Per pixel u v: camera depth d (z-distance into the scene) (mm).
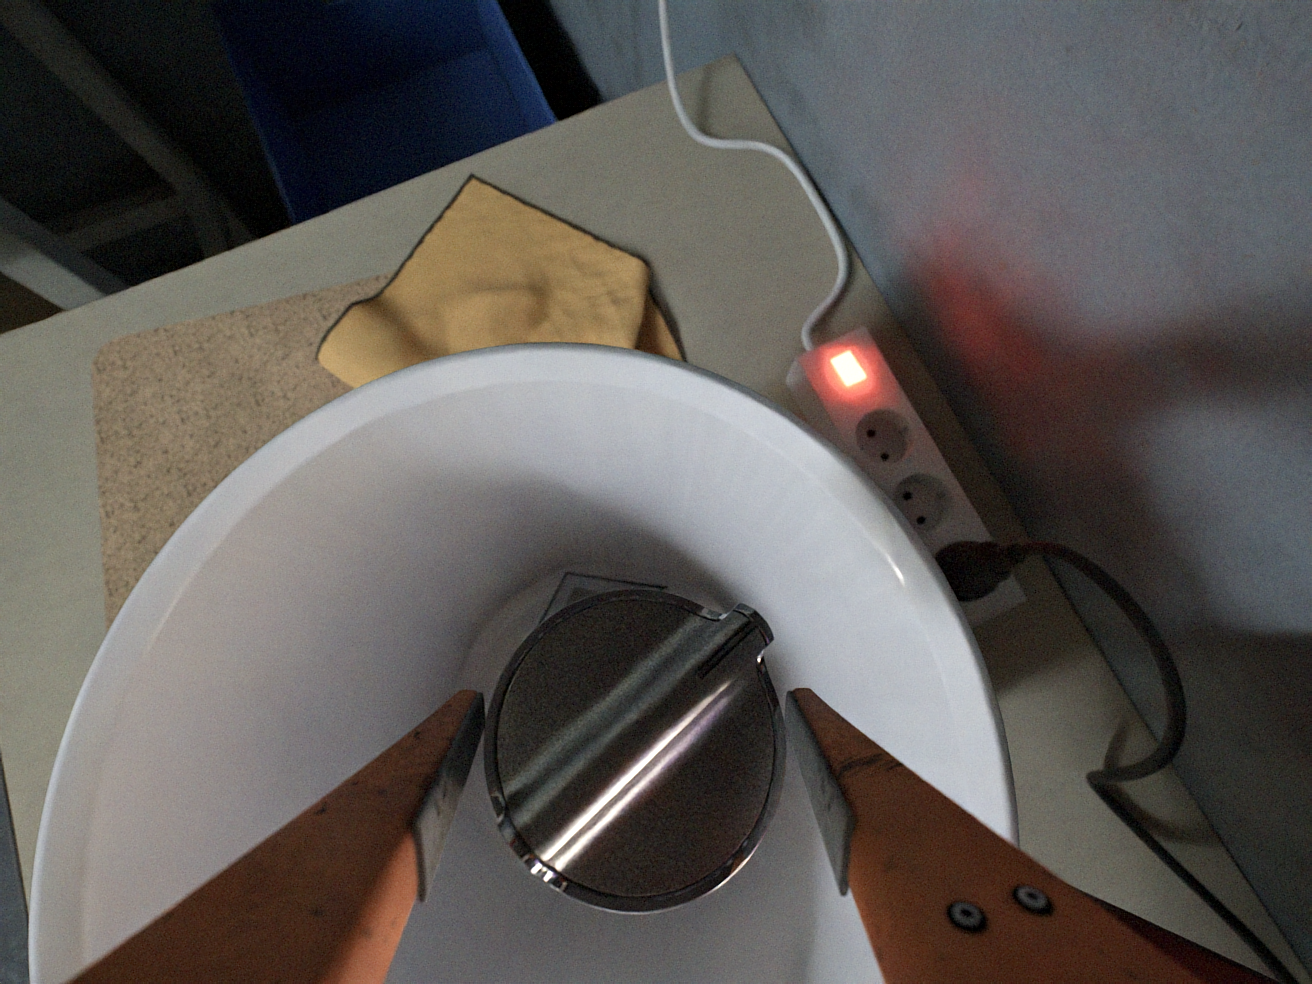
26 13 900
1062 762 438
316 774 296
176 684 219
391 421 228
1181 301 299
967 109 368
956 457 491
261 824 258
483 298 511
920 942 70
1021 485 464
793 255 535
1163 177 284
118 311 530
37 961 181
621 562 470
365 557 289
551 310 522
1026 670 453
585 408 246
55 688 458
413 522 297
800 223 543
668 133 566
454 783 102
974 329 441
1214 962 174
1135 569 395
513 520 354
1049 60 311
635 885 108
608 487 327
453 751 103
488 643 457
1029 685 451
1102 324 343
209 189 1217
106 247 1329
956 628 200
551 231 542
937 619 202
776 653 392
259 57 1104
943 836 84
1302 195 243
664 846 111
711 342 517
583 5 956
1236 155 256
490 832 427
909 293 493
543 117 1009
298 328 521
